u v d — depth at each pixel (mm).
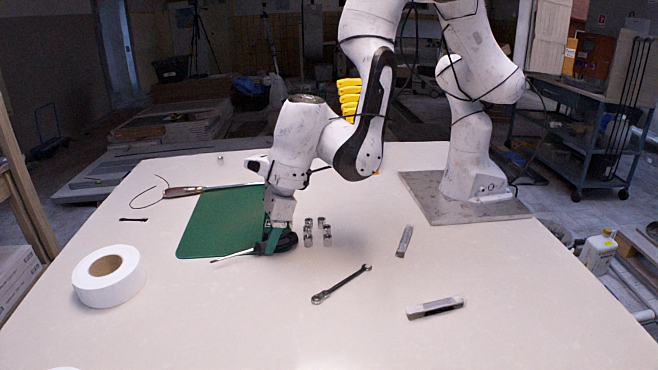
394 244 809
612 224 2168
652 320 1305
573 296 634
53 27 3836
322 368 524
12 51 3140
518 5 6083
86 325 576
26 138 3479
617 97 2006
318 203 982
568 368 490
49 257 1428
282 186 673
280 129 637
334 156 649
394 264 746
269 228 781
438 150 1351
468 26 683
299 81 7040
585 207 2385
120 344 545
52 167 3327
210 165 1246
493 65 735
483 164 913
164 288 678
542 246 788
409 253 779
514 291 659
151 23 7133
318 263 753
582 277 682
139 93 6724
